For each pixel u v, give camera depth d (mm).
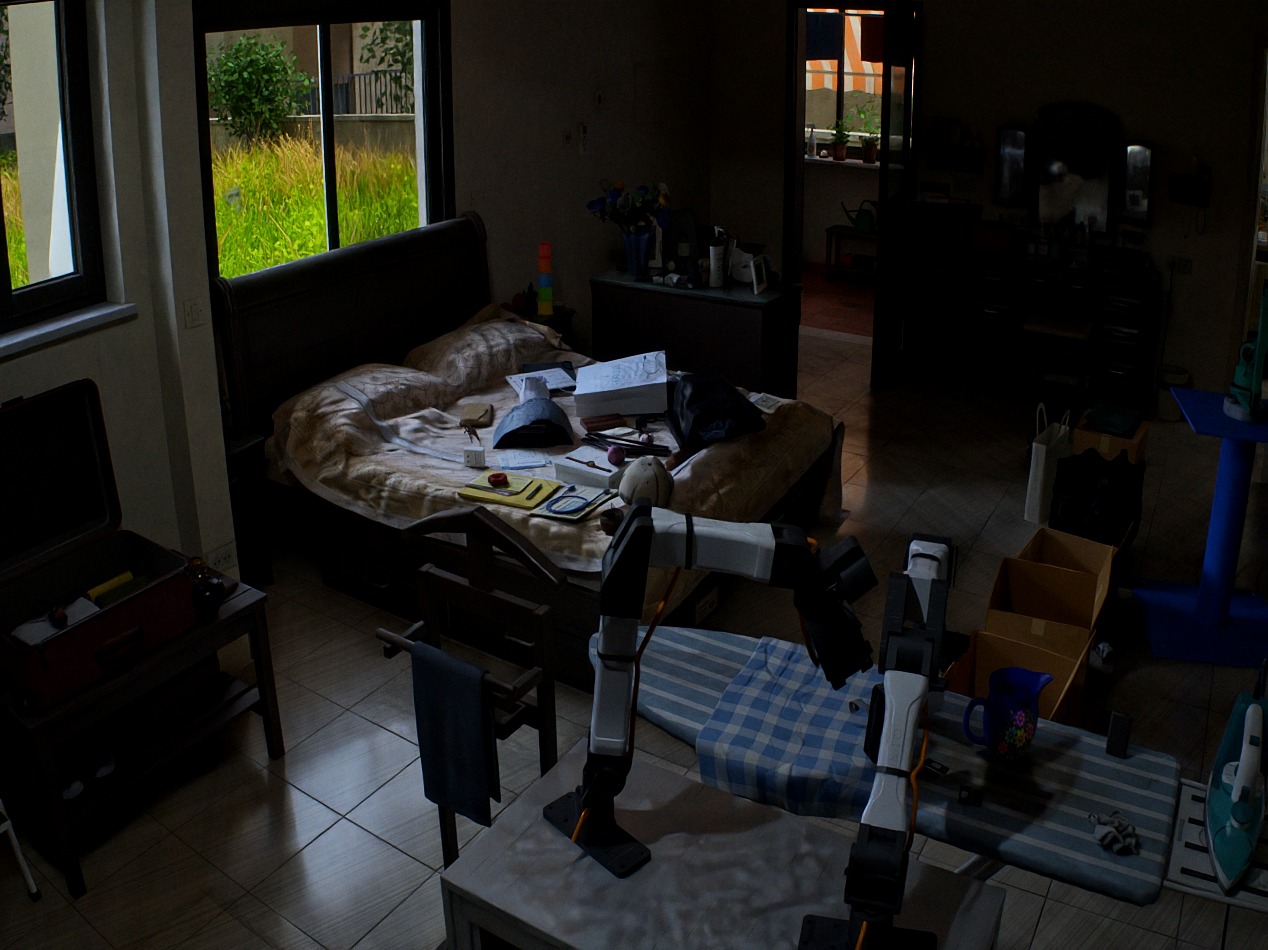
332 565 4398
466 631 4029
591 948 1435
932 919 1469
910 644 1493
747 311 5418
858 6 7270
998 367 6956
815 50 8896
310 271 4743
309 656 3978
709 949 1433
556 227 6621
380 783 3300
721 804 1721
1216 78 6068
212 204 4378
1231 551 3957
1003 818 1635
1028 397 6847
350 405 4443
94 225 3207
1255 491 5410
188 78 3152
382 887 2875
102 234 3235
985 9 6796
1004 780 1723
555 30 6286
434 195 5683
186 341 3326
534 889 1540
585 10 6517
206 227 4350
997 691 1802
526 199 6313
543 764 2290
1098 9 6380
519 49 6023
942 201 6970
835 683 1579
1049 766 1750
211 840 3002
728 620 4259
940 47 7039
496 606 2258
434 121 5584
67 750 2997
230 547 3608
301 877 2891
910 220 7077
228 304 4331
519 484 4021
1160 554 4732
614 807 1715
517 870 1576
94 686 2730
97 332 3162
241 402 4444
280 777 3303
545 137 6376
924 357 7657
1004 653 3458
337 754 3429
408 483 4090
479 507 2235
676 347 5702
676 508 3884
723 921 1482
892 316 7294
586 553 3649
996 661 3483
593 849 1607
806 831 1656
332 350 4903
